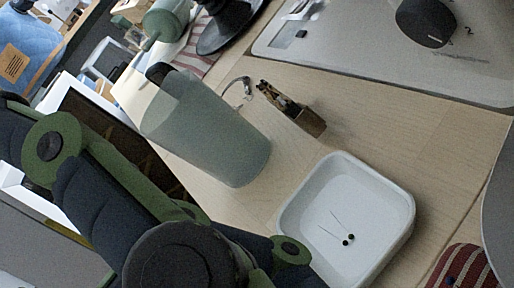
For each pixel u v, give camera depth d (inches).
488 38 8.73
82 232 3.15
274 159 14.73
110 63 134.83
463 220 8.45
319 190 11.98
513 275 4.63
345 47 15.38
